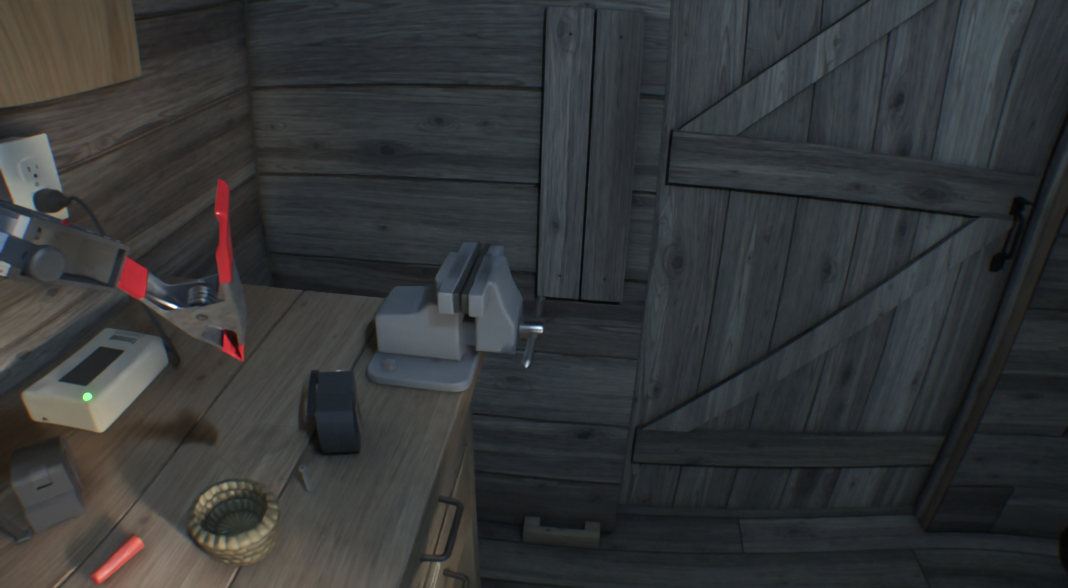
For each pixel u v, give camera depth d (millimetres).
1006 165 1250
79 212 793
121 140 871
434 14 1169
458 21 1171
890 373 1509
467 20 1169
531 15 1155
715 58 1246
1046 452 1457
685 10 1212
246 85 1248
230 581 486
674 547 1639
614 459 1573
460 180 1314
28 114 695
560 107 1205
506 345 785
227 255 302
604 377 1471
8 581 468
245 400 723
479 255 816
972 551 1543
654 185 1271
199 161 1108
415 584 671
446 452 688
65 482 514
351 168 1318
